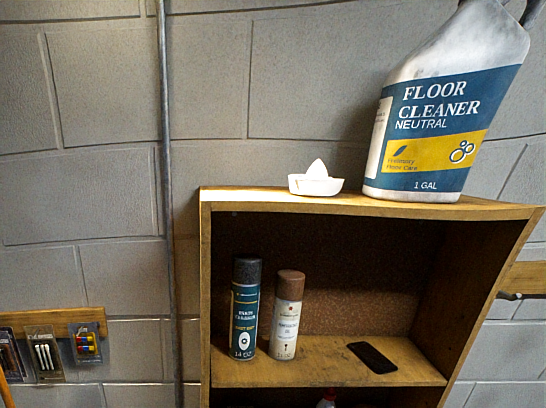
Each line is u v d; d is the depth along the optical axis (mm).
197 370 1036
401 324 912
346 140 679
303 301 892
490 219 558
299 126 670
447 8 569
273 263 839
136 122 678
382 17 573
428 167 565
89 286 898
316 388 1048
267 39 591
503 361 972
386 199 607
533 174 699
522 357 961
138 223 804
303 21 576
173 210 784
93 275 880
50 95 652
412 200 598
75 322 936
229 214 778
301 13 574
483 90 506
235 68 618
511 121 650
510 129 657
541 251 787
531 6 498
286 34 586
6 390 838
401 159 563
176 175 739
